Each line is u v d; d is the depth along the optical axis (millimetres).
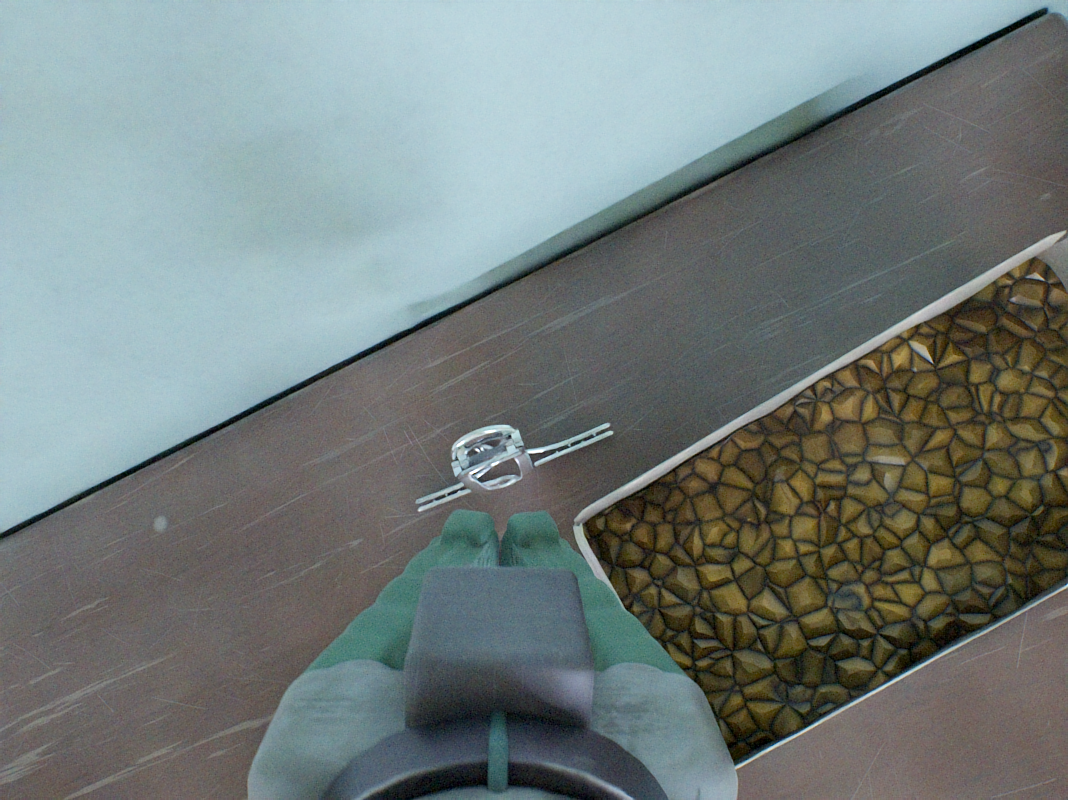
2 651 435
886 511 313
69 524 445
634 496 340
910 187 373
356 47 245
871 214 375
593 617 205
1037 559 298
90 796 400
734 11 298
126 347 342
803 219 383
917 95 384
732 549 319
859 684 295
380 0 233
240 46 228
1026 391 309
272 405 433
